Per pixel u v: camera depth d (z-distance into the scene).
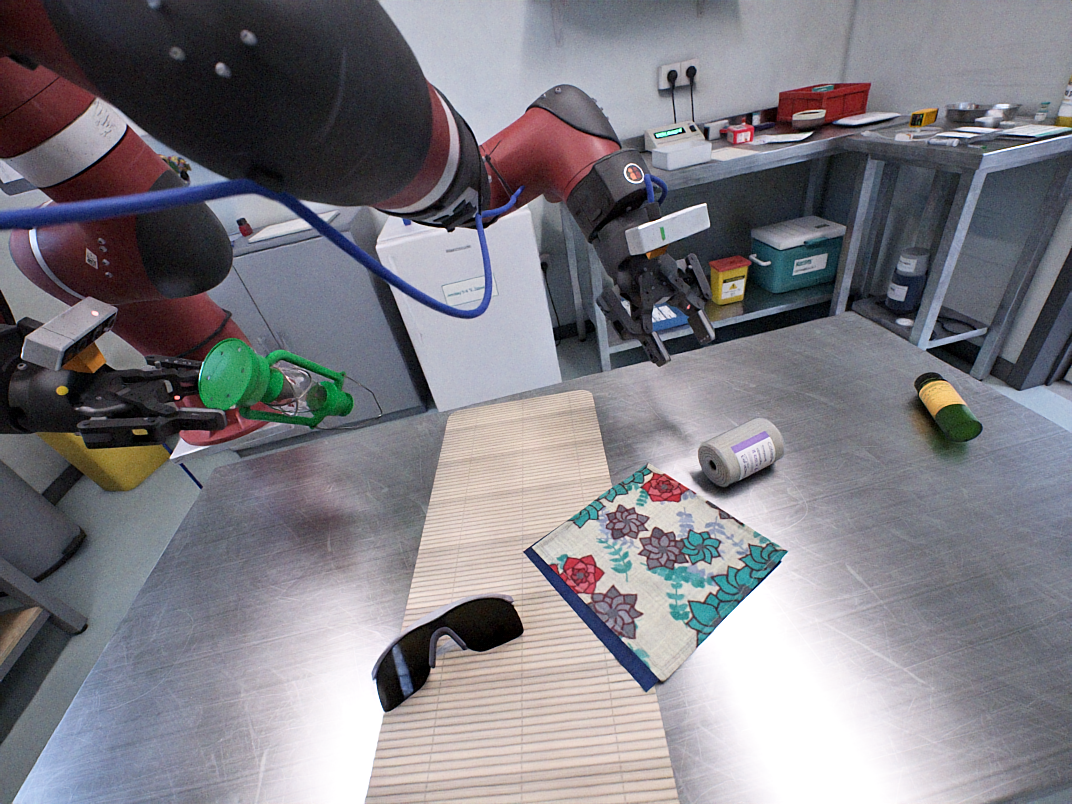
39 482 2.110
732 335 2.302
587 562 0.467
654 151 1.683
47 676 1.399
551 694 0.375
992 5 1.438
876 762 0.307
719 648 0.385
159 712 0.423
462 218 0.395
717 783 0.314
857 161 2.117
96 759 0.398
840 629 0.380
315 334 1.894
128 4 0.145
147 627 0.504
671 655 0.384
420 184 0.279
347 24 0.168
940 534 0.430
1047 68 1.343
